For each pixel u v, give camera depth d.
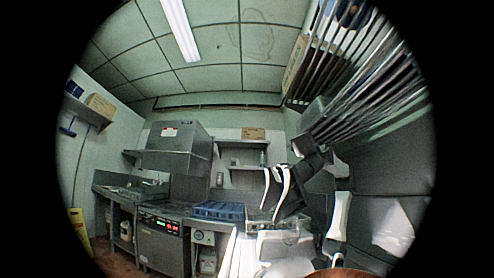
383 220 0.245
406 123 0.209
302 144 0.268
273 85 1.911
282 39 1.094
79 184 0.651
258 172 1.655
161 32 0.896
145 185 1.535
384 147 0.315
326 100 0.446
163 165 0.964
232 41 1.165
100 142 1.027
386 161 0.301
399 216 0.184
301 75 0.577
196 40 1.109
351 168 0.368
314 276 0.113
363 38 0.259
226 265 0.327
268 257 0.392
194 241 0.774
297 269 0.176
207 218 0.909
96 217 0.799
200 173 1.249
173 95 2.142
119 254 0.672
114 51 0.874
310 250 0.389
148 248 0.708
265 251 0.406
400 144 0.239
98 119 0.927
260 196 1.519
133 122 1.673
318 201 0.755
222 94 2.120
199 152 1.216
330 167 0.330
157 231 0.779
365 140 0.423
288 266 0.184
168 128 1.088
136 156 1.589
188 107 2.037
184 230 0.832
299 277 0.160
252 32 1.042
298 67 0.517
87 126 0.795
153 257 0.681
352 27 0.246
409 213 0.150
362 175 0.429
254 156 1.728
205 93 2.141
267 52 1.304
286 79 0.731
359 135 0.463
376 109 0.266
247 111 1.984
